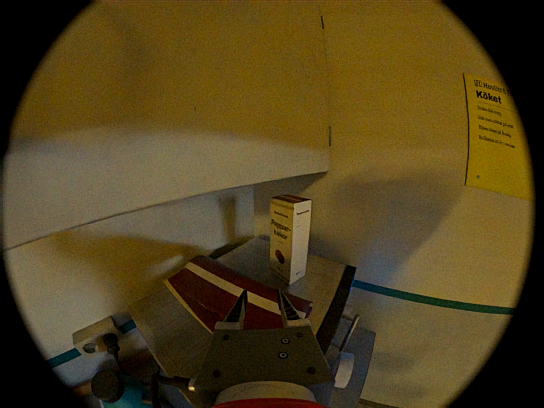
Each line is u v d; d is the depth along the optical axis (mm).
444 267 329
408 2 171
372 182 435
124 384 140
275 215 386
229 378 80
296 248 369
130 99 75
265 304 300
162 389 260
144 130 89
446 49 180
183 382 79
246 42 139
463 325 267
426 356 355
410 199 377
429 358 345
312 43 280
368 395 548
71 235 210
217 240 582
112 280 292
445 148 284
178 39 84
